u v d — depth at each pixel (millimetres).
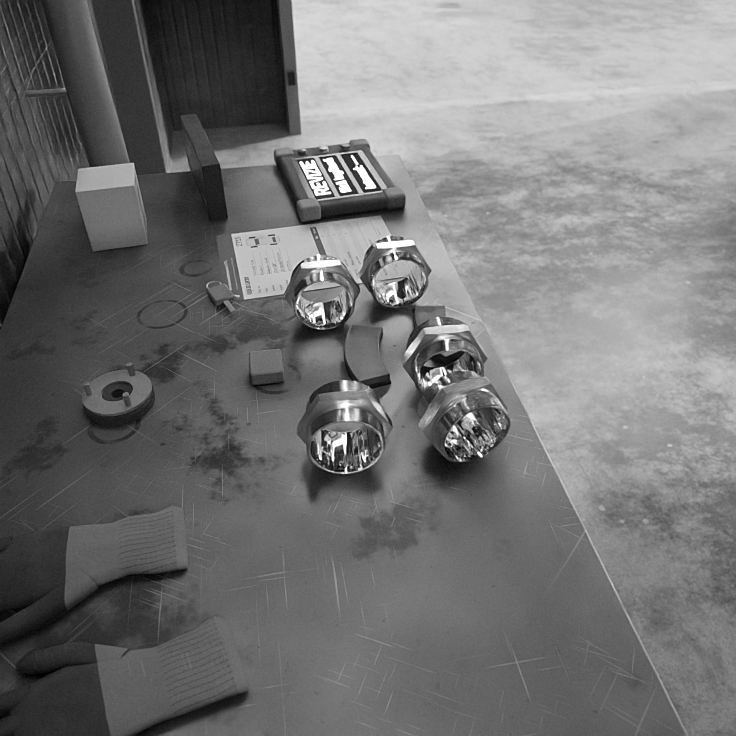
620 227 3110
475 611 700
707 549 1831
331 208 1302
